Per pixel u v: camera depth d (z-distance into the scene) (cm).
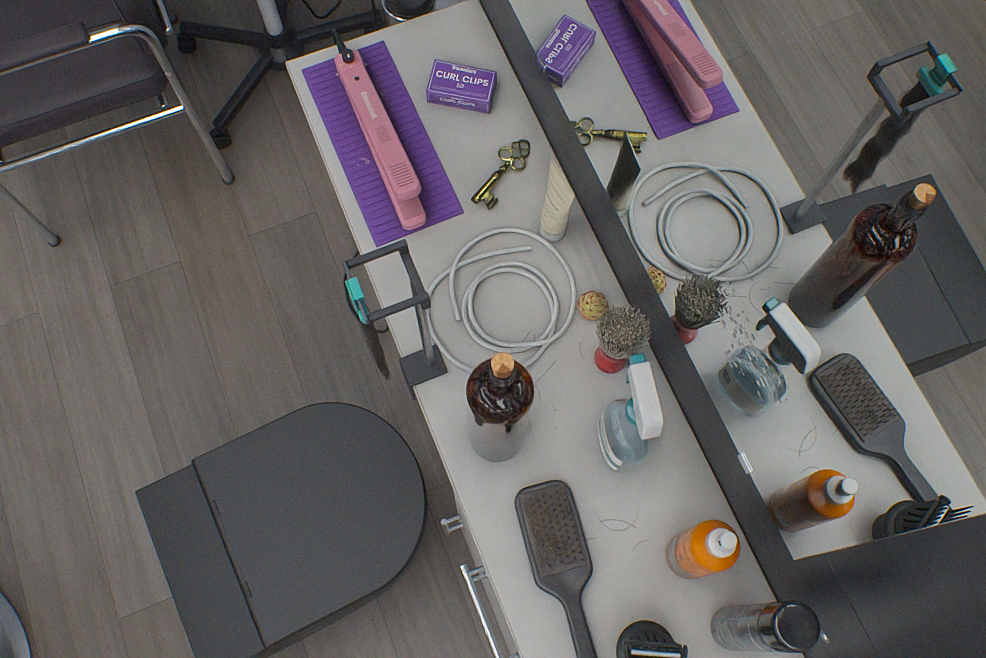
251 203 226.5
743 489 109.8
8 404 208.1
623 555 114.4
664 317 114.3
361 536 156.1
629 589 113.0
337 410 163.7
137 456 204.3
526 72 133.4
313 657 190.1
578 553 112.6
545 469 118.1
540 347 123.9
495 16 138.4
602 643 110.8
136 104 236.0
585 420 120.4
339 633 191.8
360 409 163.8
